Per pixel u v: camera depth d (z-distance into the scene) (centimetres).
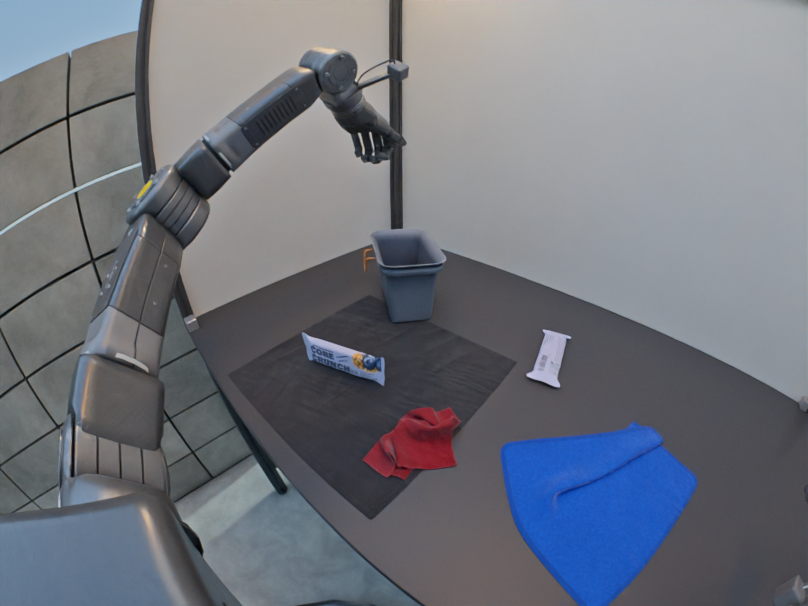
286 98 35.8
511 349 61.1
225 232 68.9
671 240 55.6
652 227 57.9
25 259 38.5
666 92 42.4
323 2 58.0
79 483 10.5
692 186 47.5
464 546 30.3
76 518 7.2
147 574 7.2
